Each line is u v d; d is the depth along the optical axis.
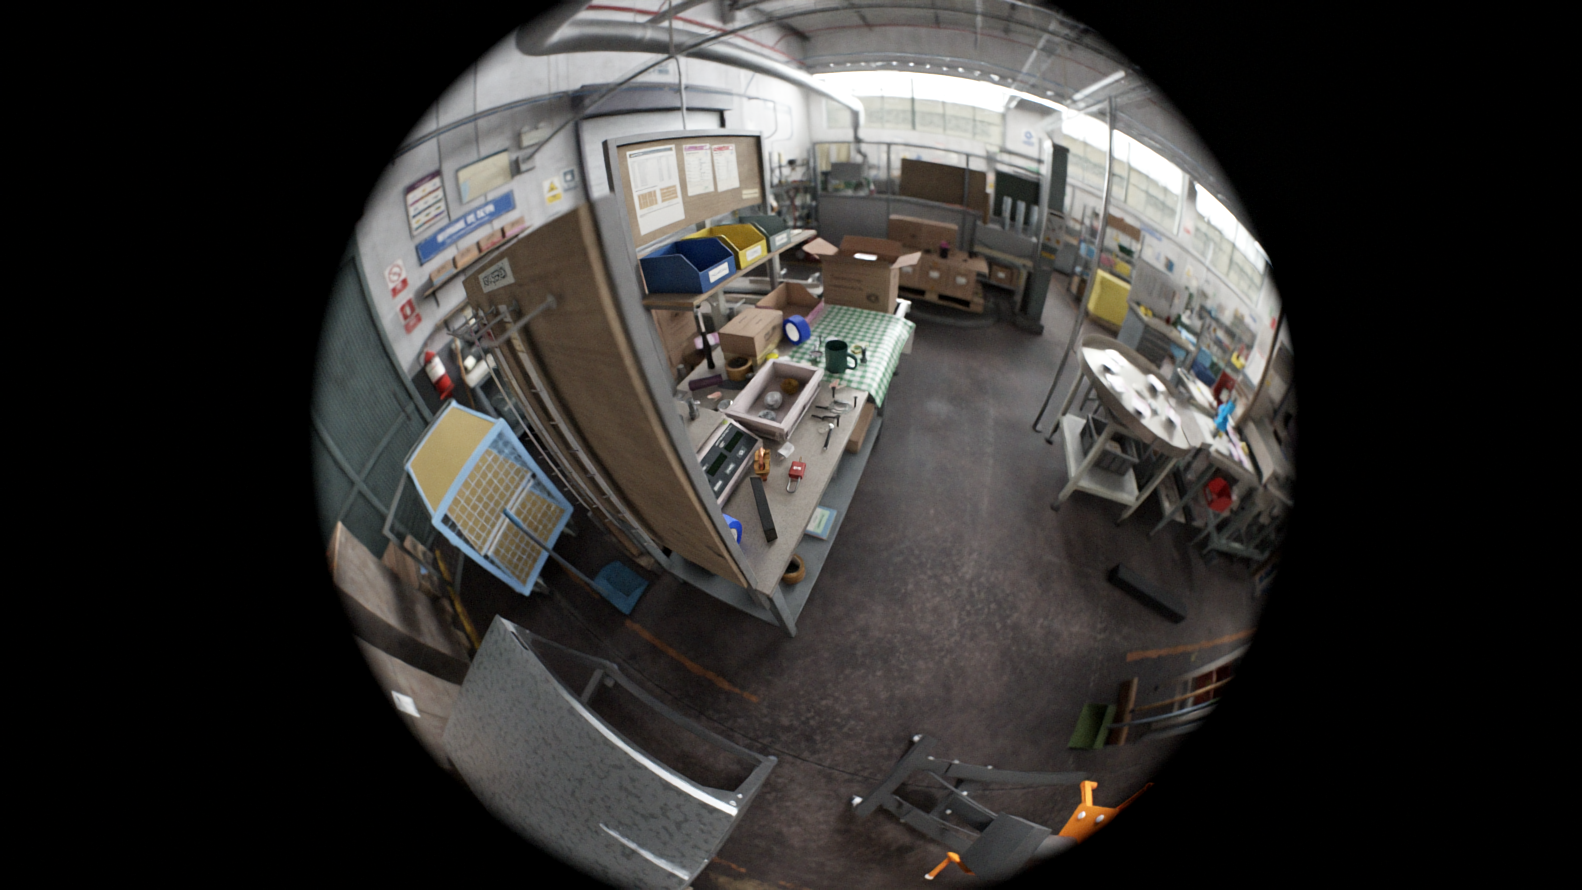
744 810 0.595
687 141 0.766
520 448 1.168
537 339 0.310
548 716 0.397
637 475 0.438
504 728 0.307
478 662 0.429
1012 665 1.031
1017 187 2.980
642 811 0.266
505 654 0.488
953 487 1.791
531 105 0.997
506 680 0.428
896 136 5.052
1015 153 4.069
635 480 0.460
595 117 1.736
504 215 1.541
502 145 1.052
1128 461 1.288
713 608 1.389
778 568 0.722
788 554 0.746
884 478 1.875
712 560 0.590
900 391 2.401
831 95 3.221
